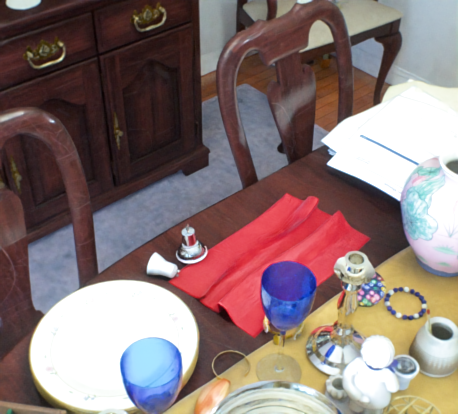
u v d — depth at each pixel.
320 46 2.688
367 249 1.373
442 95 1.627
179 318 1.186
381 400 1.027
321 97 3.236
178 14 2.325
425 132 1.542
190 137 2.664
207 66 3.367
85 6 2.100
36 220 2.369
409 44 3.158
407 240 1.394
